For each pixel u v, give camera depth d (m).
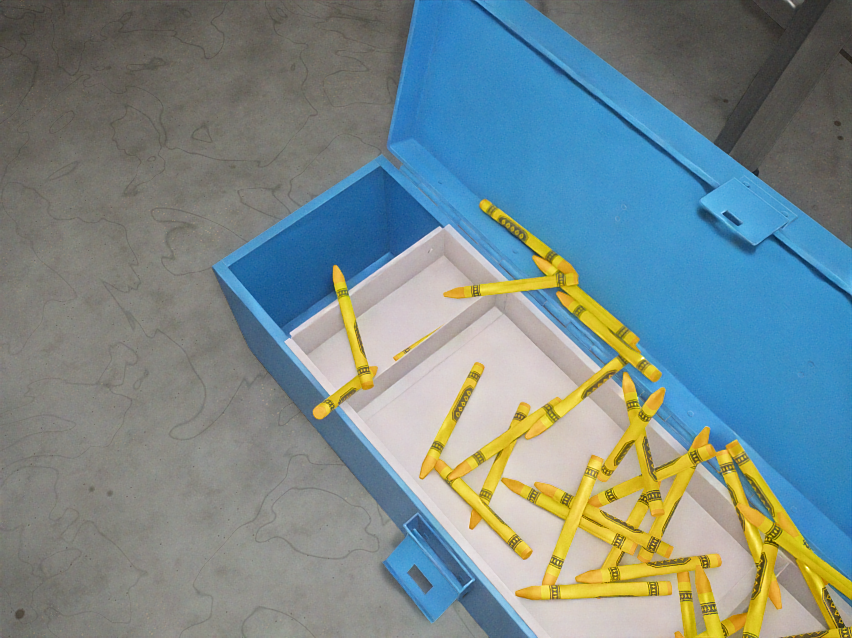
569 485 0.522
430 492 0.521
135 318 0.696
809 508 0.480
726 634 0.441
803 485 0.482
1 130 0.798
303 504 0.618
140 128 0.797
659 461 0.523
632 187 0.480
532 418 0.527
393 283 0.582
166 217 0.746
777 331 0.448
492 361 0.564
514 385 0.555
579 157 0.501
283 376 0.610
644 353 0.530
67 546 0.605
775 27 0.856
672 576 0.494
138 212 0.749
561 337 0.533
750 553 0.499
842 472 0.456
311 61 0.838
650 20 0.862
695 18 0.863
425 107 0.591
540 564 0.499
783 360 0.453
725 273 0.457
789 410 0.465
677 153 0.416
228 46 0.849
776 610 0.485
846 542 0.471
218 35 0.857
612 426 0.541
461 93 0.556
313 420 0.625
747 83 0.819
